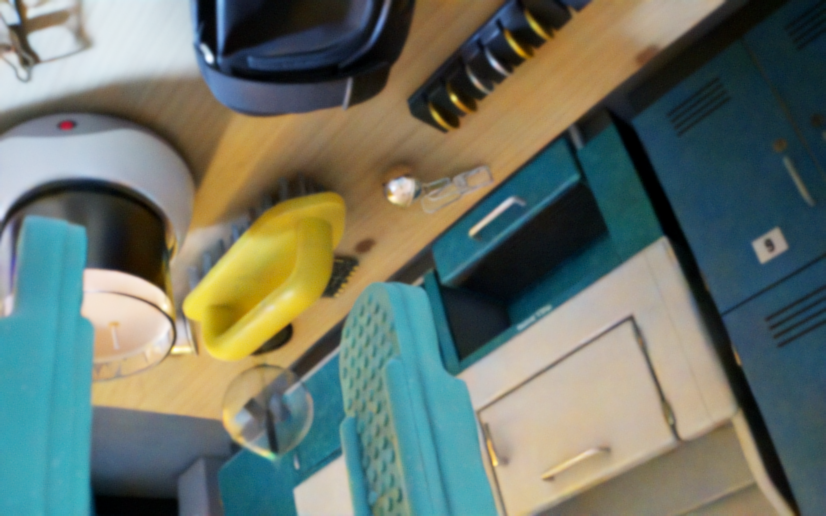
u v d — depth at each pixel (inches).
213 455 120.62
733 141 56.65
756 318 54.81
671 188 60.55
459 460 5.40
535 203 69.97
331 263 19.38
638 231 61.73
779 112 53.91
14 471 3.74
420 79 17.26
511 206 72.11
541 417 67.28
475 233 75.36
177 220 17.22
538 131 19.96
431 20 15.67
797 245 52.71
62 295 4.40
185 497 121.94
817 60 51.75
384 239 23.00
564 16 15.63
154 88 15.46
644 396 59.95
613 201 63.68
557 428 65.95
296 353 28.23
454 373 76.11
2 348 4.01
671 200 60.51
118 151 15.44
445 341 77.36
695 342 56.99
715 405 55.51
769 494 53.91
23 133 14.83
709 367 56.04
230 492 112.12
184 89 15.73
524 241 74.28
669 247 59.22
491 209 74.00
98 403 27.74
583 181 67.41
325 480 89.61
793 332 52.70
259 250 19.79
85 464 4.05
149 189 16.09
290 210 18.70
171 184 16.69
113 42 14.06
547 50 17.24
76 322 4.37
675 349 58.20
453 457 5.38
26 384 3.99
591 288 64.28
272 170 18.94
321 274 19.12
